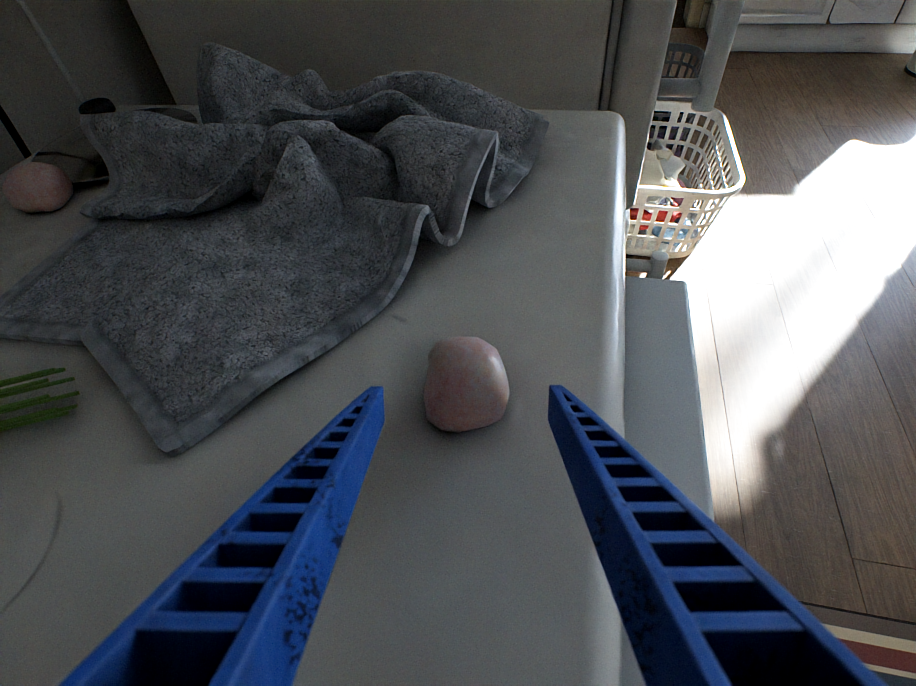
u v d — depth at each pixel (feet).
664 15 1.382
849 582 2.956
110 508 0.604
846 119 6.855
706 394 3.951
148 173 1.025
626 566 0.286
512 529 0.549
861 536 3.128
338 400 0.690
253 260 0.829
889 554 3.042
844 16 7.985
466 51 1.568
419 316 0.791
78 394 0.718
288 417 0.677
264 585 0.246
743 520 3.258
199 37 1.724
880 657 2.675
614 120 1.215
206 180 0.990
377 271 0.849
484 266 0.864
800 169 6.074
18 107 1.578
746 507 3.315
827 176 5.925
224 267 0.805
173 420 0.670
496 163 0.986
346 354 0.748
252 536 0.286
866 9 7.862
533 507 0.564
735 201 5.712
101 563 0.558
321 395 0.698
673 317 0.823
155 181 1.027
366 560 0.538
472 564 0.527
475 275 0.849
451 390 0.589
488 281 0.836
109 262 0.934
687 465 0.644
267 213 0.843
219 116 1.076
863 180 5.812
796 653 0.219
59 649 0.499
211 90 1.085
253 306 0.783
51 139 1.692
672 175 5.188
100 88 1.841
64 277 0.914
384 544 0.549
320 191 0.873
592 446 0.397
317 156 0.932
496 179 0.985
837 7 7.921
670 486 0.335
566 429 0.456
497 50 1.546
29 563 0.563
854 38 8.293
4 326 0.832
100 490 0.622
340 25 1.593
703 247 5.193
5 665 0.493
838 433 3.628
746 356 4.177
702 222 5.488
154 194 1.032
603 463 0.370
